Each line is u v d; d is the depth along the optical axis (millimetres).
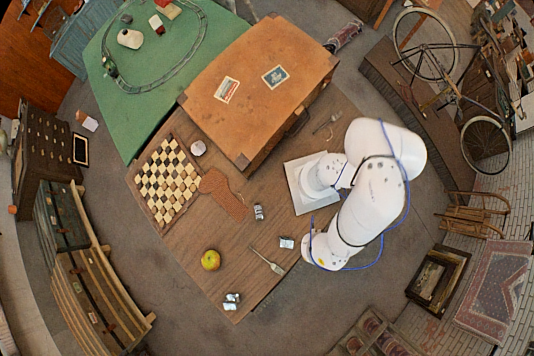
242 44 636
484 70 640
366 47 1672
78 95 1587
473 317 511
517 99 726
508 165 771
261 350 1379
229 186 746
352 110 786
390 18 1754
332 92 792
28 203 727
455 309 861
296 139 768
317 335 1400
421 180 1544
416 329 1114
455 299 924
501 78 895
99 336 702
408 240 1488
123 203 1474
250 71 624
